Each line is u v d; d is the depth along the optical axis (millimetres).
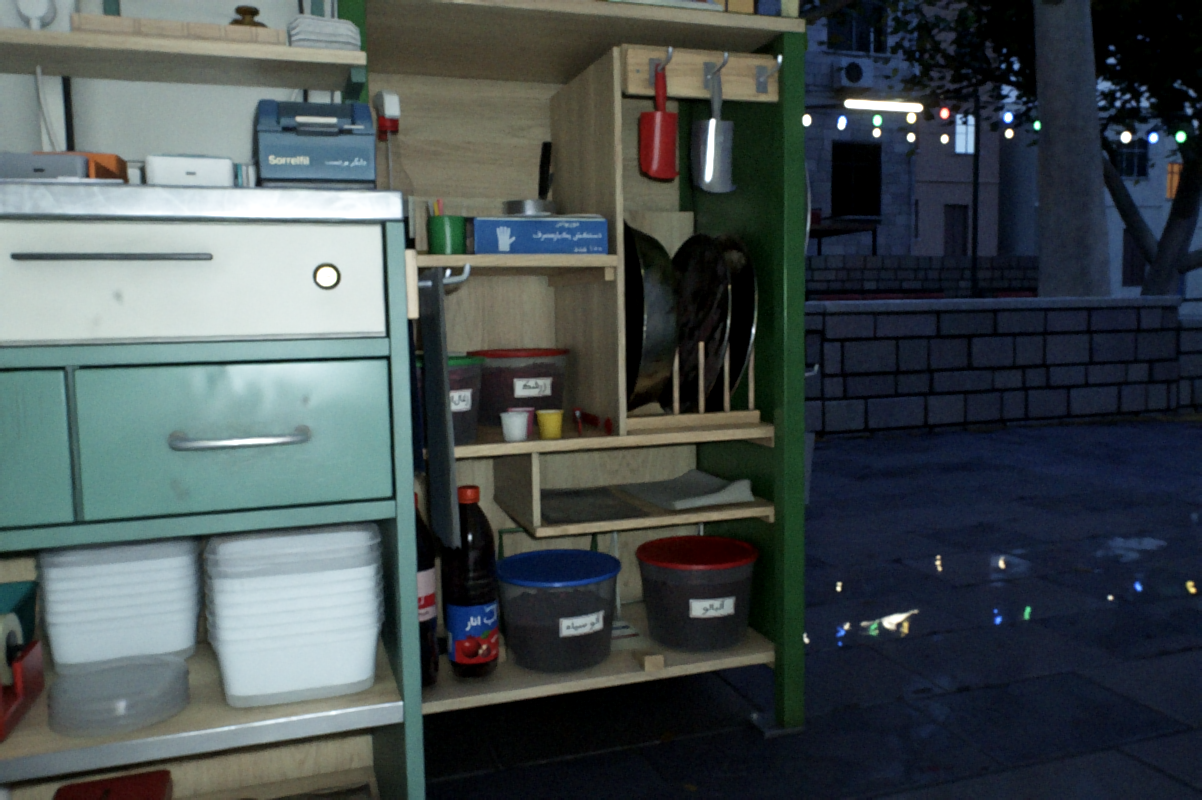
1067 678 1942
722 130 1546
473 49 1671
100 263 853
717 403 1825
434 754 1657
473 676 1601
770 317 1740
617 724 1766
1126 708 1794
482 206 1902
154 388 874
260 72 1216
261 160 933
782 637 1695
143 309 867
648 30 1577
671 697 1884
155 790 1207
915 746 1655
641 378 1654
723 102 1878
